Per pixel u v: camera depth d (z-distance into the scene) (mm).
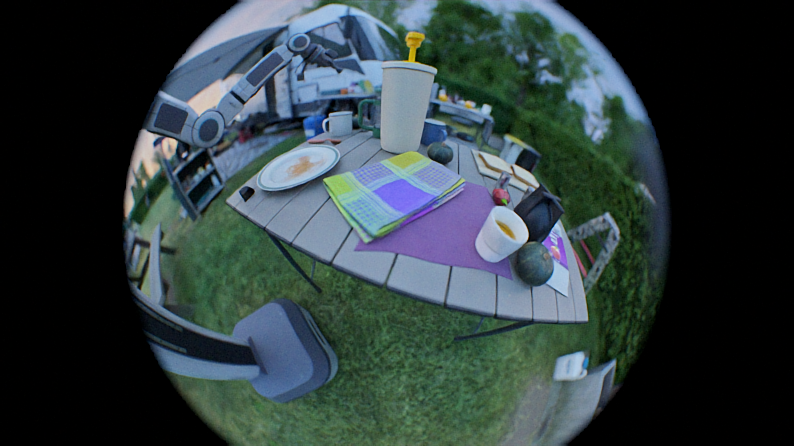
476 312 161
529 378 439
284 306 497
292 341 403
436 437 277
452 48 4943
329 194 272
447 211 270
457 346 656
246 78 133
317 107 2080
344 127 469
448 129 1555
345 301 779
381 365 578
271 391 232
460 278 190
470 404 411
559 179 1729
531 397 328
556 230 258
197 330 113
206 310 448
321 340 524
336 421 319
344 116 438
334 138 473
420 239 225
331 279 851
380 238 219
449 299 171
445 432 297
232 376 134
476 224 257
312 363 370
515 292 177
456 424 326
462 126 4180
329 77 1649
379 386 501
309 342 443
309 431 221
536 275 157
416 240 223
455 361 586
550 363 457
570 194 1480
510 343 634
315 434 219
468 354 621
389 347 645
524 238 167
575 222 1330
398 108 300
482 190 332
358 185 280
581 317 128
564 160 1573
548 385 340
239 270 729
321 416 321
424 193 269
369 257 199
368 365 568
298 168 322
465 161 435
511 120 3857
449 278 195
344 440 233
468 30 3474
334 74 1604
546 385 348
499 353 604
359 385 483
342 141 459
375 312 761
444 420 358
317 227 221
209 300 507
